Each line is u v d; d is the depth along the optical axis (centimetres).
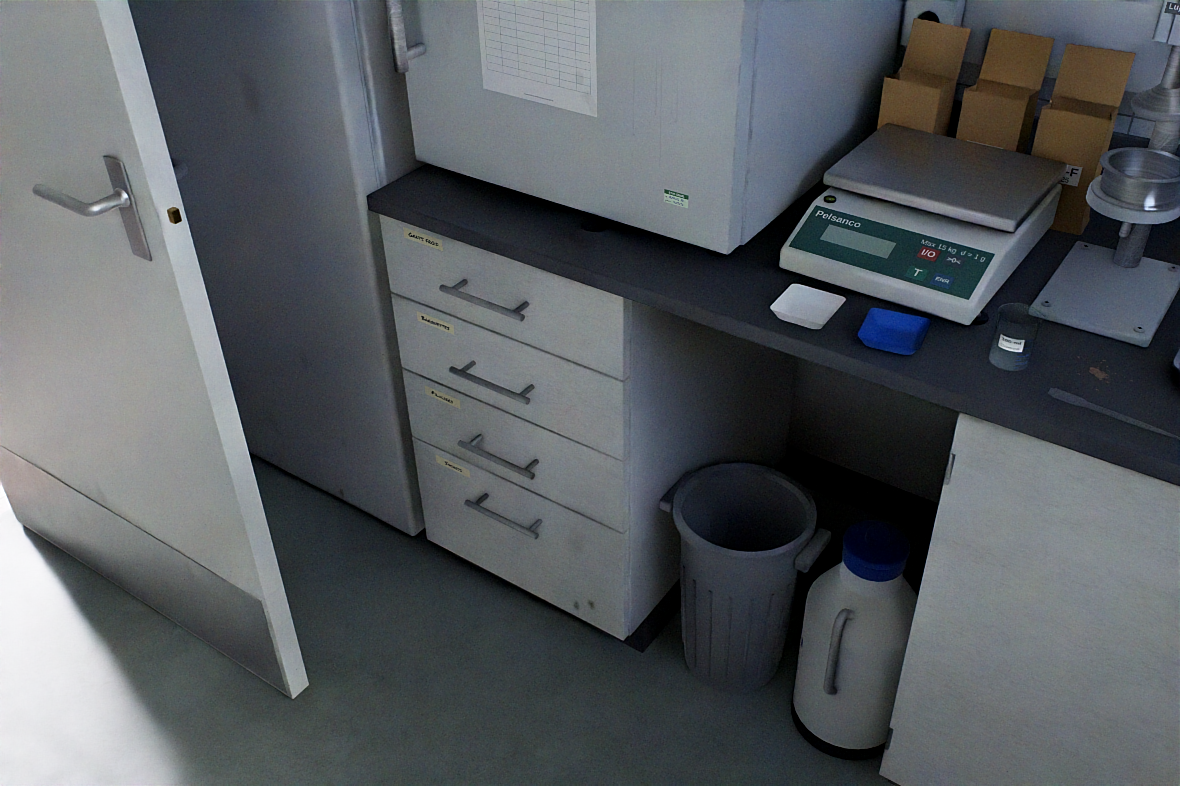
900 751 177.6
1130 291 150.5
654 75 148.7
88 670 218.0
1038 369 138.7
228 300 234.3
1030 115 166.7
